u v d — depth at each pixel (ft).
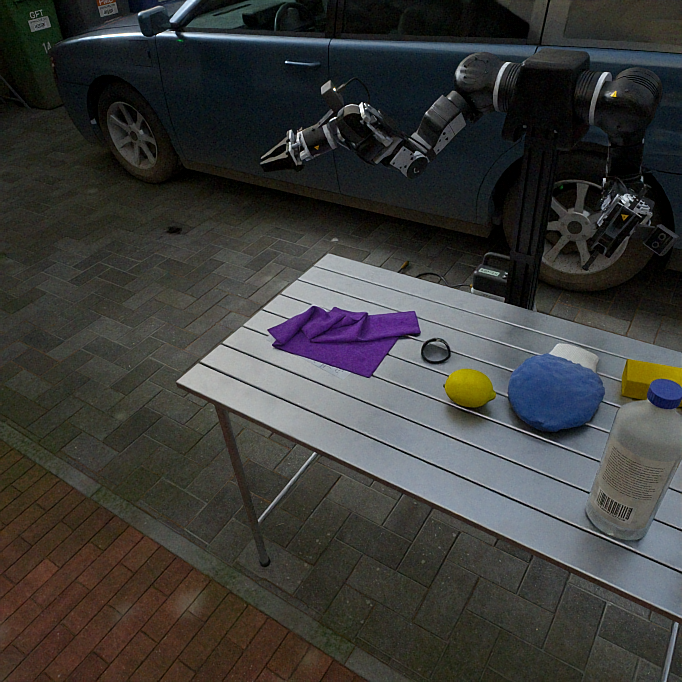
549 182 4.237
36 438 7.060
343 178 9.608
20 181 13.316
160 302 9.146
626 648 4.783
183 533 5.908
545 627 4.960
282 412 3.842
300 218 10.995
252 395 3.985
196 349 8.175
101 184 12.864
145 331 8.580
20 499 6.368
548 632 4.936
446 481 3.335
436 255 9.666
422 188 8.874
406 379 4.005
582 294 8.574
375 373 4.073
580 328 4.300
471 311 4.550
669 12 10.353
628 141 3.781
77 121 12.757
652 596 2.749
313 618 5.166
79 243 10.820
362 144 3.870
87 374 7.921
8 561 5.785
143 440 6.923
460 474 3.369
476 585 5.299
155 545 5.819
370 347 4.281
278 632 5.076
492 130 7.726
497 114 7.595
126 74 10.955
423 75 7.873
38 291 9.633
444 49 7.577
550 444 3.490
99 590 5.487
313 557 5.607
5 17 15.794
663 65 6.393
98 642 5.114
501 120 7.601
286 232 10.612
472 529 5.726
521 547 3.023
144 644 5.072
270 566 5.564
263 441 6.785
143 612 5.296
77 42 11.323
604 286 8.195
